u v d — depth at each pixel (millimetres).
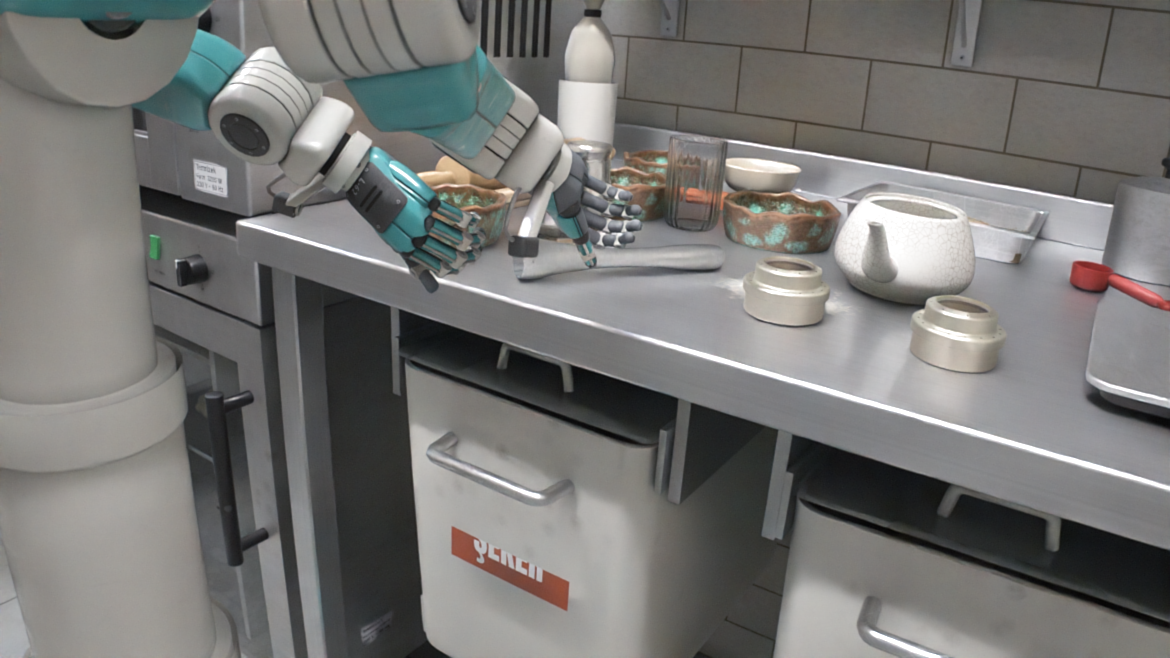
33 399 395
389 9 309
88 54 341
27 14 312
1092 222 1019
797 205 964
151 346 442
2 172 356
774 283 655
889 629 610
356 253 771
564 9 1302
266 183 919
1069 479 473
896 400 536
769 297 651
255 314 958
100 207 388
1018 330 690
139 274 424
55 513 408
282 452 1033
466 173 932
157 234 1042
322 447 960
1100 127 1001
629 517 726
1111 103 987
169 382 438
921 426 516
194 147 940
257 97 506
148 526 440
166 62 379
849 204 992
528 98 522
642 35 1319
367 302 1098
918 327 603
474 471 750
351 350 1094
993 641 566
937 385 564
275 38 315
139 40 363
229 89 507
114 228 398
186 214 1039
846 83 1165
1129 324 655
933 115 1112
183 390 459
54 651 439
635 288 725
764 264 667
